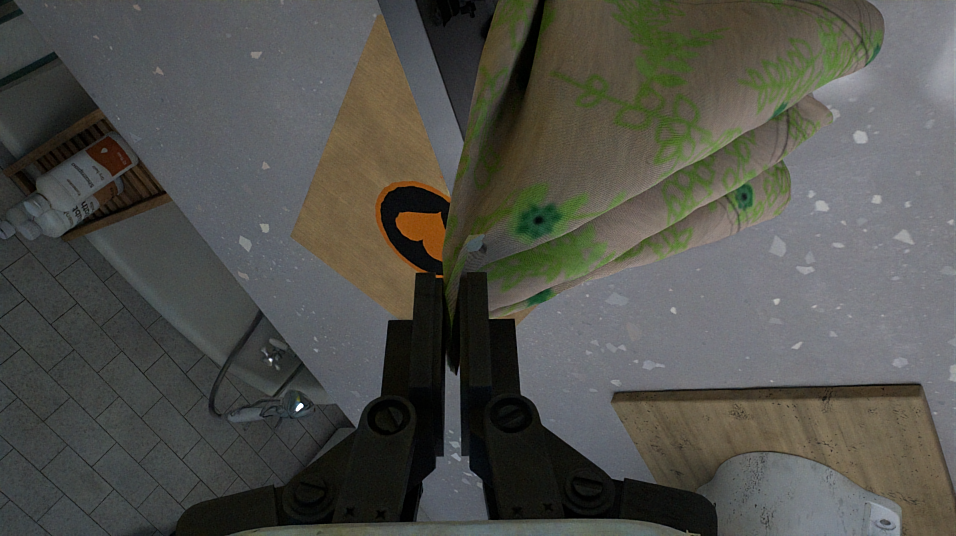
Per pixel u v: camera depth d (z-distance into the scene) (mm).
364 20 569
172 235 1709
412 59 345
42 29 771
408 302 781
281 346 1599
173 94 739
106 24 716
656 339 647
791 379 605
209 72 692
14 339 1555
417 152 633
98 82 786
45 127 1538
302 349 961
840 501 614
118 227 1629
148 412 1758
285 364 1699
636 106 229
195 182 824
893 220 476
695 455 701
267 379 1684
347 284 815
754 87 254
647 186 222
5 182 1576
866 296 522
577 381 738
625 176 215
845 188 477
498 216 198
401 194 677
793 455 637
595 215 212
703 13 279
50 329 1612
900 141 442
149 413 1759
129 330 1746
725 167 282
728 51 256
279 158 727
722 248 552
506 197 203
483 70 233
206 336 1701
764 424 631
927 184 451
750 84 252
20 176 1541
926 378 543
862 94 434
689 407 661
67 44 767
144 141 818
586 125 219
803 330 567
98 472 1654
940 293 493
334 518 137
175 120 766
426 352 165
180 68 708
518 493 141
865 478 616
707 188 272
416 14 331
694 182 268
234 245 872
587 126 219
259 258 865
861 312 532
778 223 517
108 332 1708
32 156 1426
